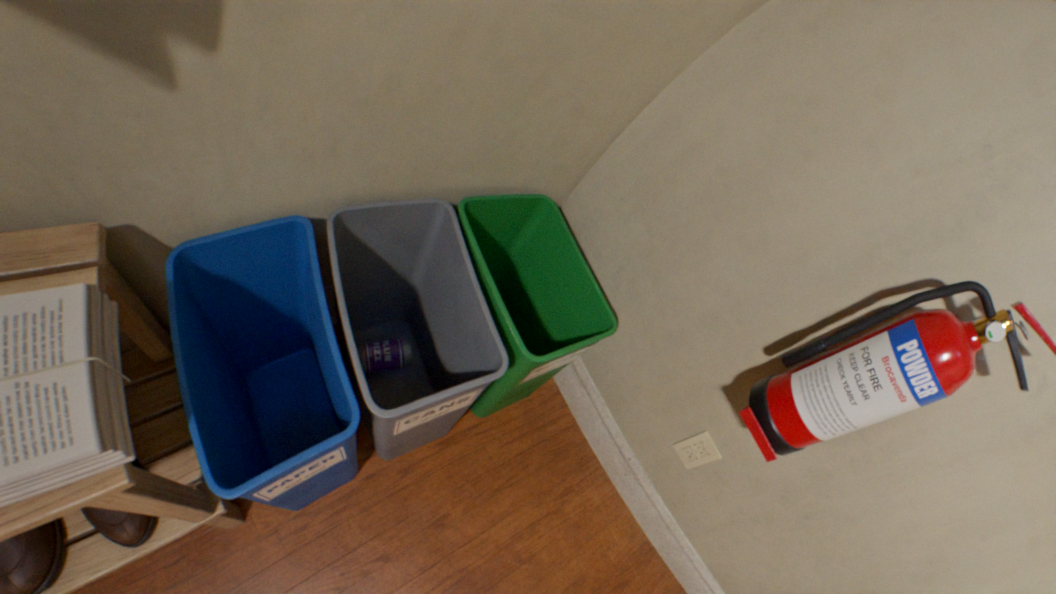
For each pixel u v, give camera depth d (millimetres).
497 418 815
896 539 691
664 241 702
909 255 523
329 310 482
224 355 239
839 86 472
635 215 712
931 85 414
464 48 280
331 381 375
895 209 508
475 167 503
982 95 388
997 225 449
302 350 449
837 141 507
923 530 658
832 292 596
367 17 147
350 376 499
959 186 455
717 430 797
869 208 525
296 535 352
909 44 400
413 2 173
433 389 695
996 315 414
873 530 709
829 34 441
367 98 237
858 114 478
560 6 305
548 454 894
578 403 967
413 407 375
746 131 560
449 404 480
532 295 798
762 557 873
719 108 563
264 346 343
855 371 477
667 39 463
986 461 564
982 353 518
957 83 397
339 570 402
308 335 435
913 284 535
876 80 445
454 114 370
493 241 686
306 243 291
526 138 520
